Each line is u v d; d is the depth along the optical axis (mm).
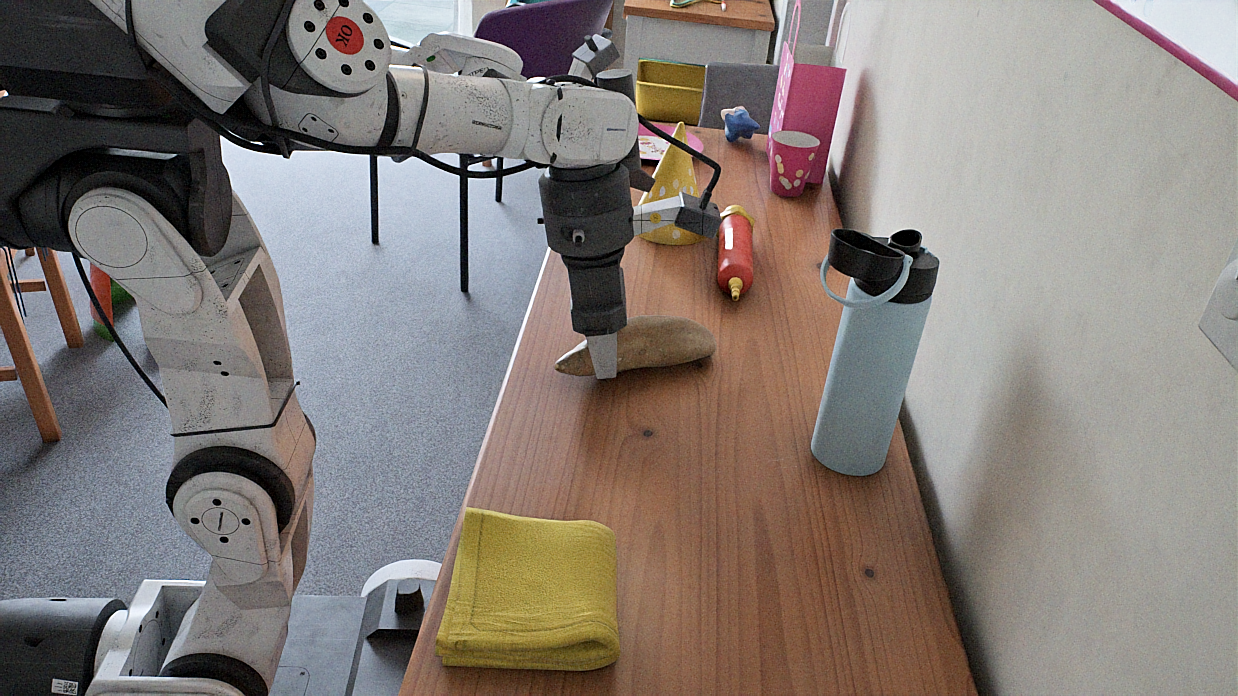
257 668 1287
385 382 2441
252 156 3609
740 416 993
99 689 1236
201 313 979
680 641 731
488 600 717
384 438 2248
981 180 913
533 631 693
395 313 2736
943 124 1060
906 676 723
